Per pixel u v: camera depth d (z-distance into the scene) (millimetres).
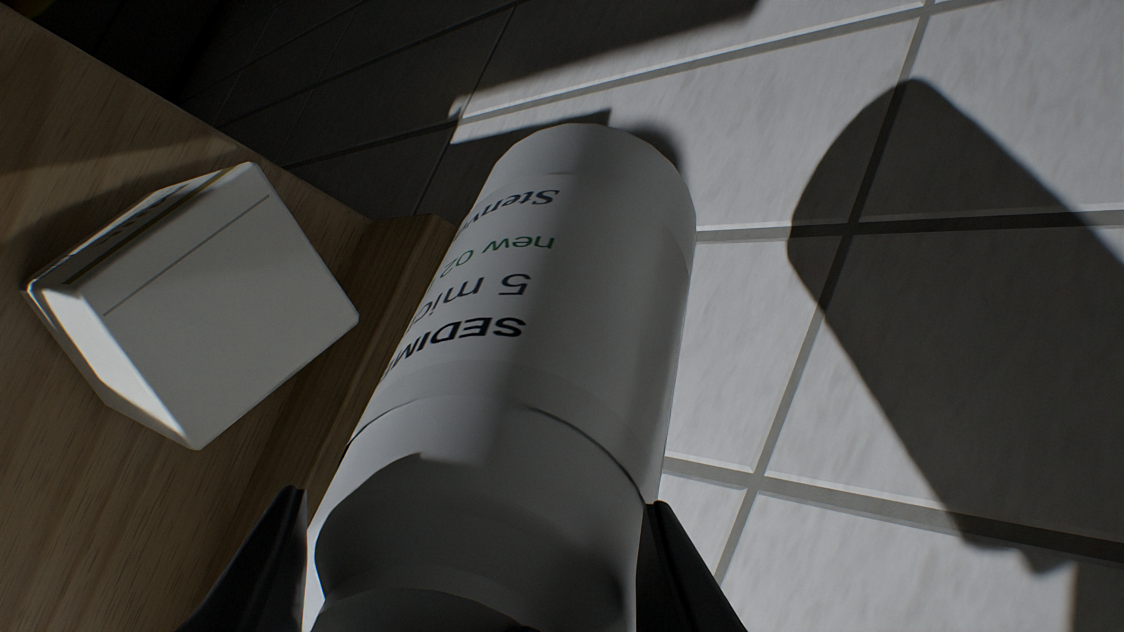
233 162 466
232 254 328
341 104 691
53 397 427
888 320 258
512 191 210
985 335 233
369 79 670
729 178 333
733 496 270
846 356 263
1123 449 196
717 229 327
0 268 416
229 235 327
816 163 305
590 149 223
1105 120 234
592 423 156
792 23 346
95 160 435
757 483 267
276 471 452
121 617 442
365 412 167
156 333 316
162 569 452
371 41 708
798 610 238
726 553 263
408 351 173
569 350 166
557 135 230
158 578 451
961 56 279
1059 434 208
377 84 652
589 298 179
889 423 243
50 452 427
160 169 450
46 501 426
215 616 110
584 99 433
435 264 453
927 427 234
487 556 135
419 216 460
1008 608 199
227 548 456
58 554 428
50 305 365
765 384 280
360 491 142
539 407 153
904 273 260
